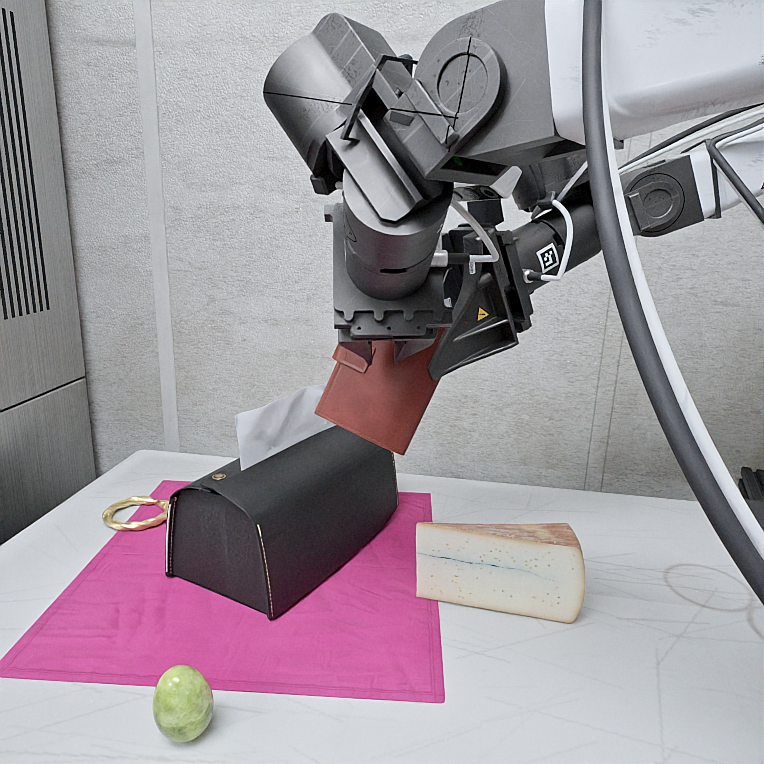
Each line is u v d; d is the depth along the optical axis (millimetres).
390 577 637
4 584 610
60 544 682
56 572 631
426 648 537
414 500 806
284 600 572
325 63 320
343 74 318
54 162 903
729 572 669
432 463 984
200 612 575
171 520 598
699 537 740
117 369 1028
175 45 875
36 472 913
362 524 685
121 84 902
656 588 636
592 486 952
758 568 160
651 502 825
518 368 921
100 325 1011
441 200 315
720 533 163
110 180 943
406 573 645
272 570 556
